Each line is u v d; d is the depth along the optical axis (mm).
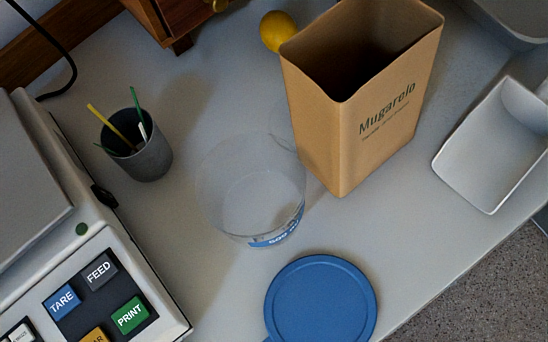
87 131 592
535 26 517
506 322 1291
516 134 491
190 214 538
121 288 445
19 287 446
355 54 436
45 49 602
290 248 509
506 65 514
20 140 461
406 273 482
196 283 518
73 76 585
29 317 448
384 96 373
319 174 504
